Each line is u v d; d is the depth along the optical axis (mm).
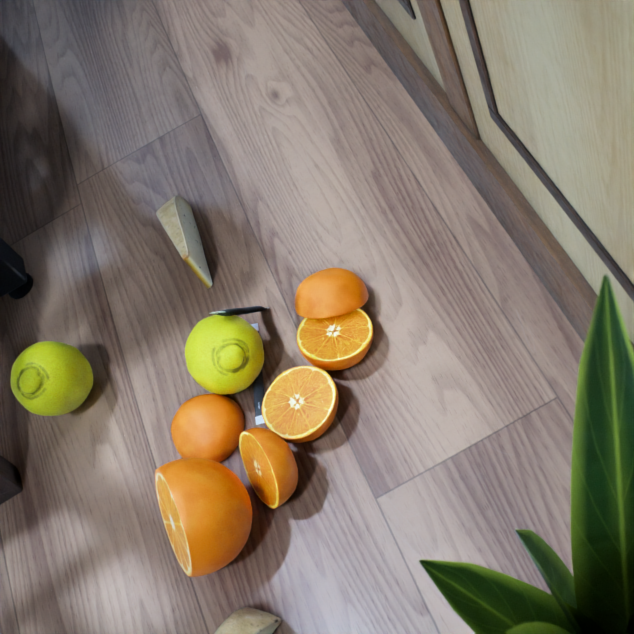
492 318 808
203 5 1179
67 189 1052
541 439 736
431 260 858
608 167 490
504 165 753
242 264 916
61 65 1197
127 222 993
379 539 726
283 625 707
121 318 921
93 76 1161
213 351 771
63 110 1139
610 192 510
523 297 811
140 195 1011
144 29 1187
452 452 750
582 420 276
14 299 978
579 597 396
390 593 700
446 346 804
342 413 795
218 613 726
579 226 608
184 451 793
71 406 833
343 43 1059
